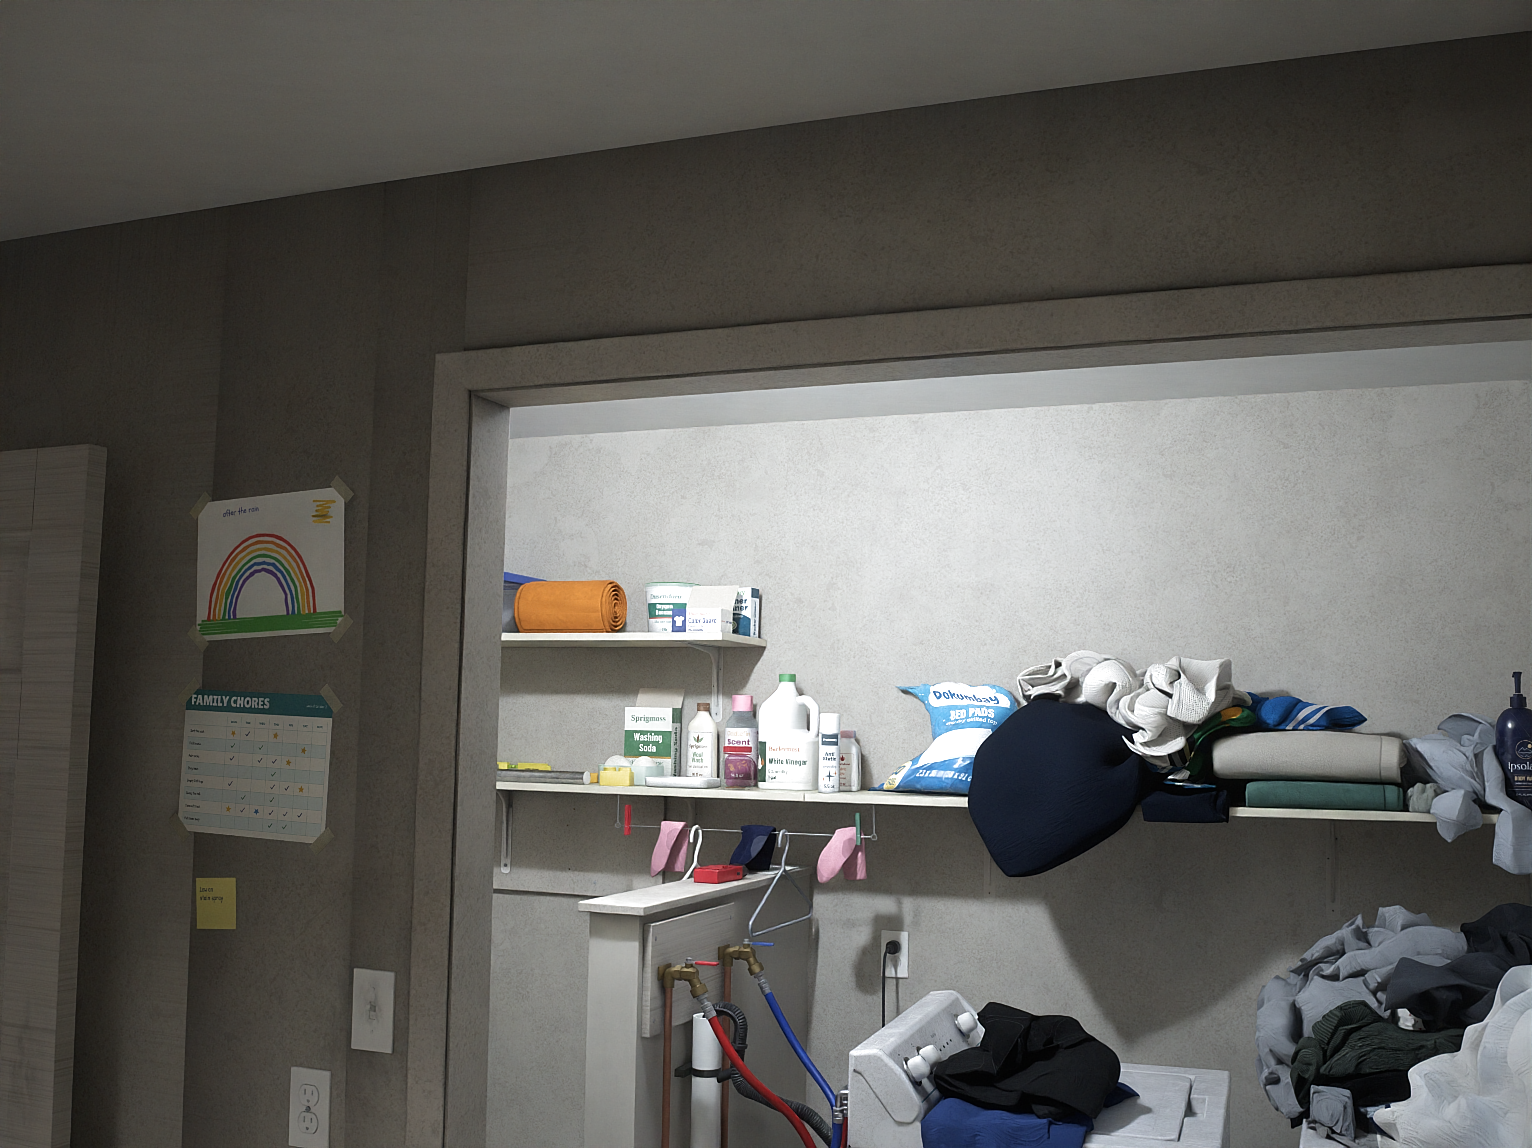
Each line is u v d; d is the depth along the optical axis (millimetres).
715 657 3942
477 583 2134
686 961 2941
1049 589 3663
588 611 3792
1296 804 3121
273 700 2209
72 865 2118
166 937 2240
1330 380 3371
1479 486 3326
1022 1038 2827
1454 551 3332
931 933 3683
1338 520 3431
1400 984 2687
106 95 1921
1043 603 3665
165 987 2232
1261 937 3400
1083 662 3461
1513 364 3180
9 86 1891
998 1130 2604
